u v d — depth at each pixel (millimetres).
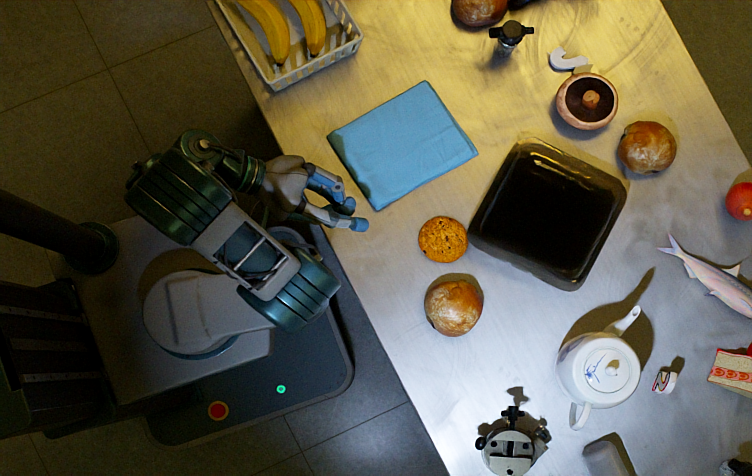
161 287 1345
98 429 2263
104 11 2376
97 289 1408
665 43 1612
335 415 2322
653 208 1578
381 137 1539
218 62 2390
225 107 2379
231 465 2284
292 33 1546
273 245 1202
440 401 1507
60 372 1225
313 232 2367
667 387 1470
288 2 1551
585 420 1379
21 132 2322
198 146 1263
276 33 1507
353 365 2234
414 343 1514
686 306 1565
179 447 2035
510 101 1574
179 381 1406
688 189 1588
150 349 1407
